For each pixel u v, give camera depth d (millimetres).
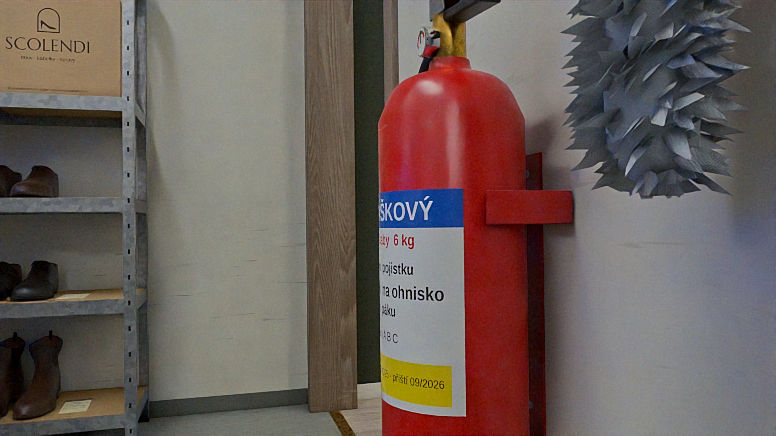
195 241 2137
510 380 538
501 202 523
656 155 327
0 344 1922
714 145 335
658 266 441
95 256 2047
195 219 2138
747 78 365
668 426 432
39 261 1858
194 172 2140
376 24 2334
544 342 596
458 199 524
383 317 573
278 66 2228
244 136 2190
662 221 437
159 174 2108
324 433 1916
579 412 540
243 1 2196
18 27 1766
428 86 541
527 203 529
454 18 569
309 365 2125
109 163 2064
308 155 2135
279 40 2230
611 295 495
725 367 382
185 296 2125
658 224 441
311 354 2127
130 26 1777
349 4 2185
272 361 2205
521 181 559
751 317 363
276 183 2219
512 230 544
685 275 415
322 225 2145
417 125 535
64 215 2022
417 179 535
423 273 531
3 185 1782
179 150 2127
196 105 2146
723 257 383
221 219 2163
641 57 327
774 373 348
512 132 547
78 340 2028
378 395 2300
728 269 380
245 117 2192
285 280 2222
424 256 531
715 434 390
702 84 310
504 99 548
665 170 332
